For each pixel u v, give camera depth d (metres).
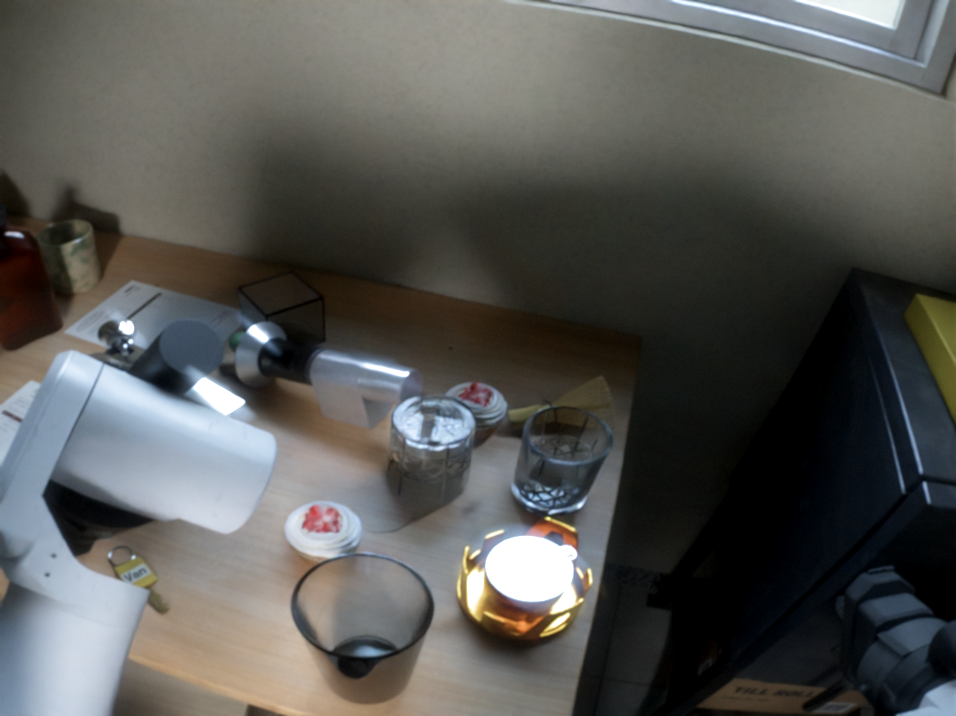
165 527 0.620
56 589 0.249
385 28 0.745
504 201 0.871
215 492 0.315
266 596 0.574
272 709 0.499
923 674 0.352
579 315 0.964
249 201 0.961
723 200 0.796
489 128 0.807
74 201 1.039
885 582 0.471
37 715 0.220
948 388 0.584
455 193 0.879
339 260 0.997
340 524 0.603
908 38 0.675
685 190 0.800
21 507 0.253
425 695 0.513
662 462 1.125
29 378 0.760
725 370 0.967
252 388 0.793
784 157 0.738
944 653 0.340
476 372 0.857
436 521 0.667
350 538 0.594
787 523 0.775
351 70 0.791
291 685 0.506
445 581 0.610
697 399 1.016
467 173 0.856
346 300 0.955
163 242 1.041
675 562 1.314
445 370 0.854
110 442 0.290
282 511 0.655
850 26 0.690
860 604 0.474
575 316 0.967
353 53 0.775
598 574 0.630
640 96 0.735
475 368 0.863
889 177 0.715
